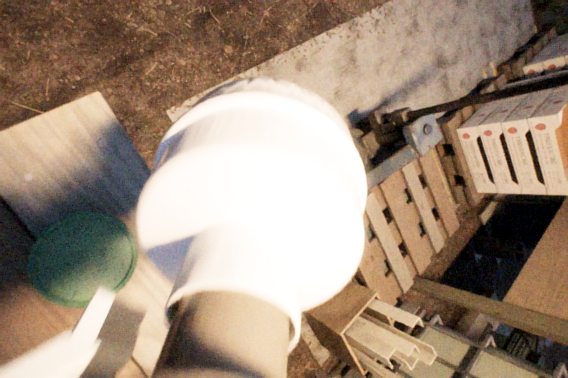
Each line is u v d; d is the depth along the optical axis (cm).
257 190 12.0
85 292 35.1
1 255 37.1
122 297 43.5
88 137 41.6
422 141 130.2
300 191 12.1
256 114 13.7
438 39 210.5
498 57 250.0
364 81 176.0
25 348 38.2
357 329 128.2
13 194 37.7
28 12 101.6
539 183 175.3
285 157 11.8
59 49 105.6
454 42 219.7
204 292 10.4
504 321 141.9
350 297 143.2
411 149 130.0
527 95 190.5
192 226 13.0
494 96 103.6
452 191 216.1
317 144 13.4
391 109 187.1
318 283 14.8
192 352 8.8
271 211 12.3
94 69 110.6
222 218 12.5
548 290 144.5
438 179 186.5
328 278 14.7
